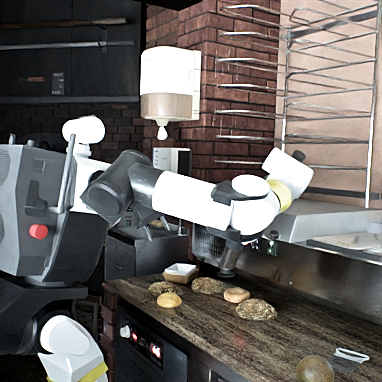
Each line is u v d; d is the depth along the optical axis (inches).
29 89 100.58
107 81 95.18
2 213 39.85
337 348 44.74
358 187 68.97
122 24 93.42
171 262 77.55
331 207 65.78
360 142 66.83
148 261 75.08
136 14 92.43
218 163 77.38
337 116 70.31
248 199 36.19
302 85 77.95
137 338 60.51
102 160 107.13
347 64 68.50
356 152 69.17
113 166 39.31
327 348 45.23
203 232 70.58
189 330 48.68
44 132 110.64
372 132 65.67
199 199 36.88
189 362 50.51
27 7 99.40
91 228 43.16
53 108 109.92
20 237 38.70
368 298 46.42
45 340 42.02
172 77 72.27
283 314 54.59
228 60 69.85
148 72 73.53
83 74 96.64
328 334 48.84
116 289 63.89
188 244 79.15
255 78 80.25
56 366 46.54
